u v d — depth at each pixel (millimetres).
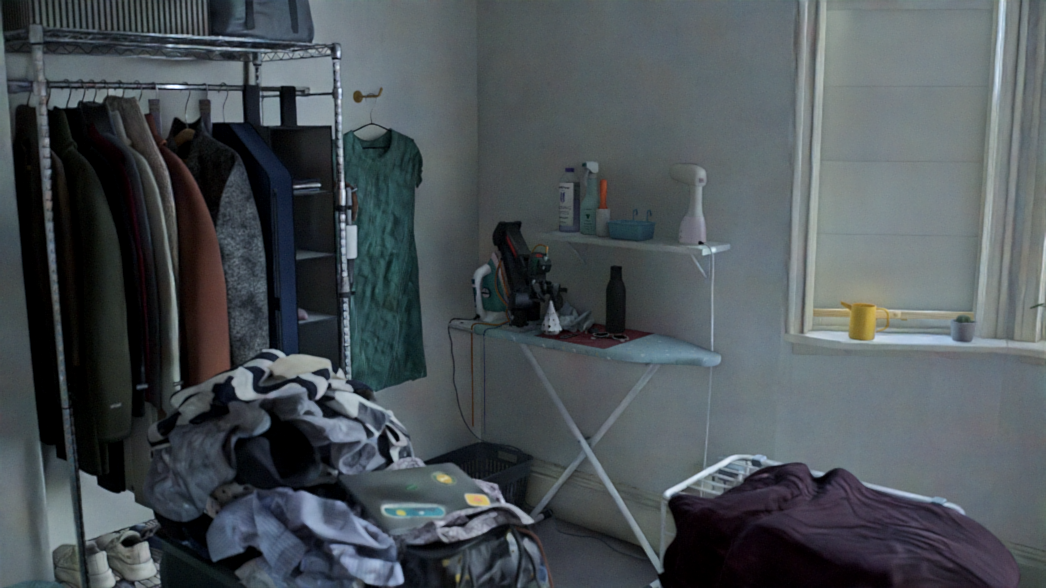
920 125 3083
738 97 3221
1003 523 3217
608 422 3522
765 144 3180
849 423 3258
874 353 3189
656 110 3439
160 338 2432
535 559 1938
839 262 3193
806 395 3262
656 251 3521
